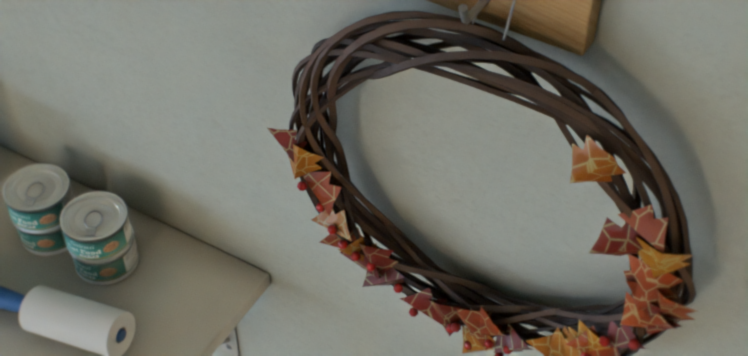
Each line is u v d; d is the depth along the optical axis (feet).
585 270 3.088
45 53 3.823
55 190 3.926
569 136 2.575
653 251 2.554
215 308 3.861
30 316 3.700
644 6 2.451
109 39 3.577
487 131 2.944
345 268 3.699
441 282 3.284
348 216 3.246
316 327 4.036
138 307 3.868
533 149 2.898
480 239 3.239
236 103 3.441
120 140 3.927
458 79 2.582
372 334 3.868
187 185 3.886
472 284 3.291
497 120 2.899
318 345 4.109
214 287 3.921
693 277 2.891
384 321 3.777
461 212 3.207
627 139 2.490
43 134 4.180
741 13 2.343
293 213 3.656
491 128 2.929
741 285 2.823
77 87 3.854
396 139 3.154
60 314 3.663
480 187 3.097
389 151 3.203
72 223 3.826
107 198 3.901
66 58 3.776
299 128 3.074
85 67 3.751
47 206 3.861
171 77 3.532
